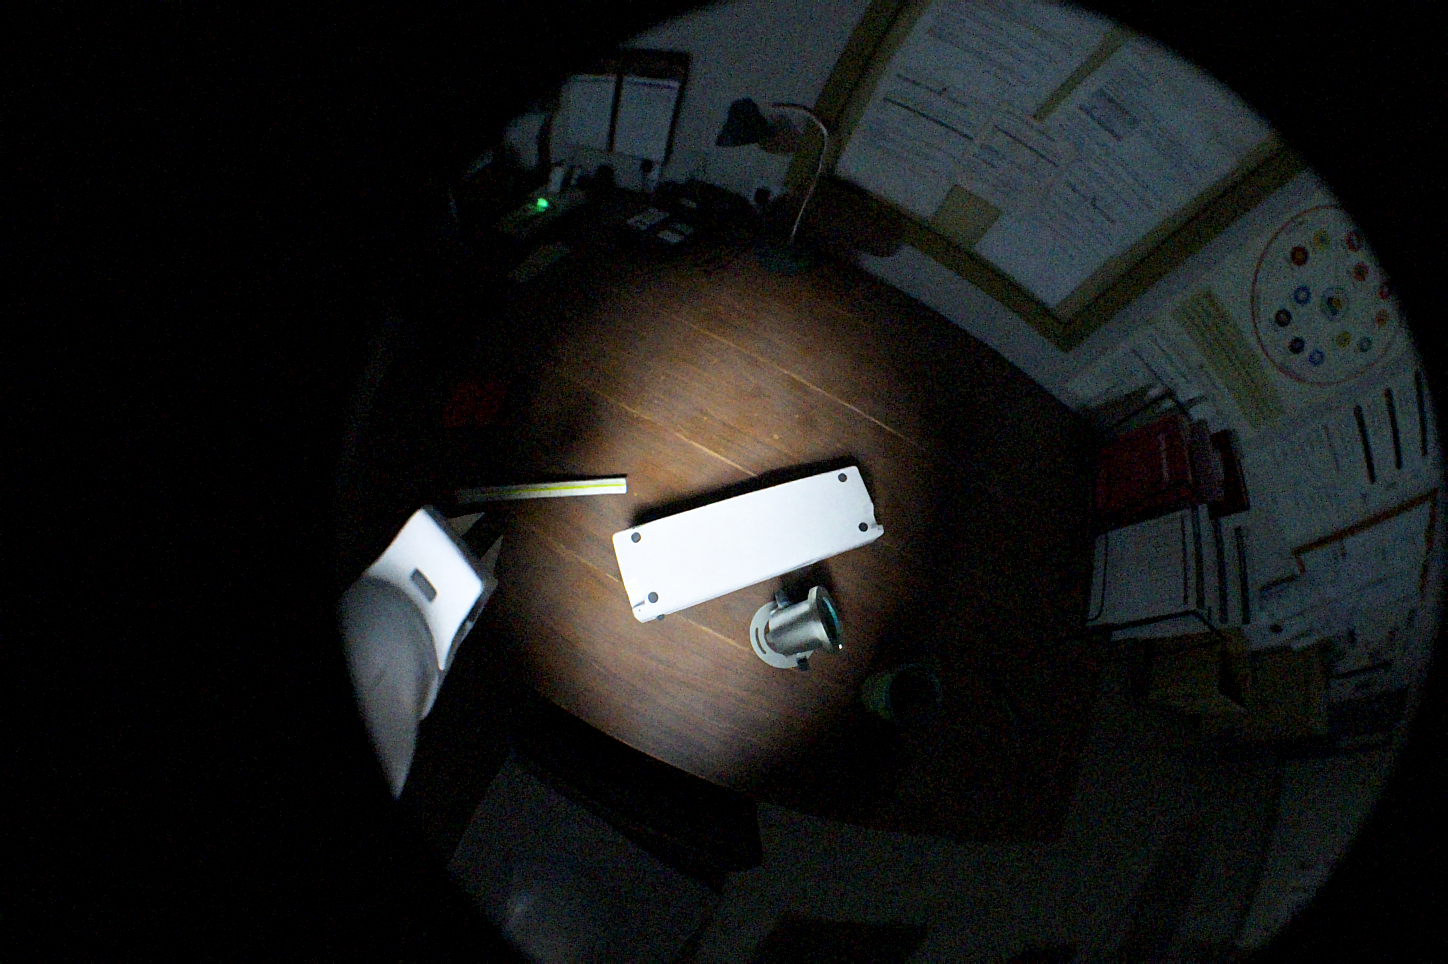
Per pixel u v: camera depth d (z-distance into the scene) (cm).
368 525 26.0
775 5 27.4
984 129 51.1
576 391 52.8
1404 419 44.9
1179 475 71.2
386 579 9.2
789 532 53.5
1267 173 29.5
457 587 13.1
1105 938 140.3
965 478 82.8
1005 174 59.3
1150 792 188.3
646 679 47.3
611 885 33.8
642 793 41.8
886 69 42.4
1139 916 155.8
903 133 56.3
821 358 76.7
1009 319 94.9
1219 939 191.6
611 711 43.4
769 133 46.6
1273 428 82.0
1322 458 77.3
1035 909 132.9
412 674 9.0
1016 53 33.2
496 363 45.4
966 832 59.2
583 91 37.6
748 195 77.7
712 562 47.9
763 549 51.3
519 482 44.9
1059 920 134.9
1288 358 62.7
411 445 33.6
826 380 75.5
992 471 87.0
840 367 78.0
